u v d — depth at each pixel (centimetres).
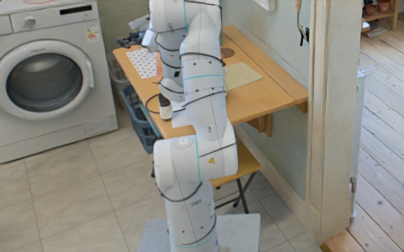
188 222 128.3
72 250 214.3
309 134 206.6
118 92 304.0
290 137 229.7
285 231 231.4
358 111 223.7
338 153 210.6
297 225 235.1
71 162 264.0
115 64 335.5
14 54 238.6
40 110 256.5
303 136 218.1
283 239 227.1
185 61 129.6
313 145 208.1
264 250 220.9
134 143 281.5
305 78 205.0
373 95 345.1
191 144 124.1
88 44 261.6
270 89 203.6
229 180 196.9
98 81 272.3
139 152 274.8
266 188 256.0
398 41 427.4
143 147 277.2
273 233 229.9
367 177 268.7
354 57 194.5
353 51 192.9
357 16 187.1
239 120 184.1
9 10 233.7
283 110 229.7
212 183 193.8
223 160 124.8
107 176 256.3
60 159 265.5
